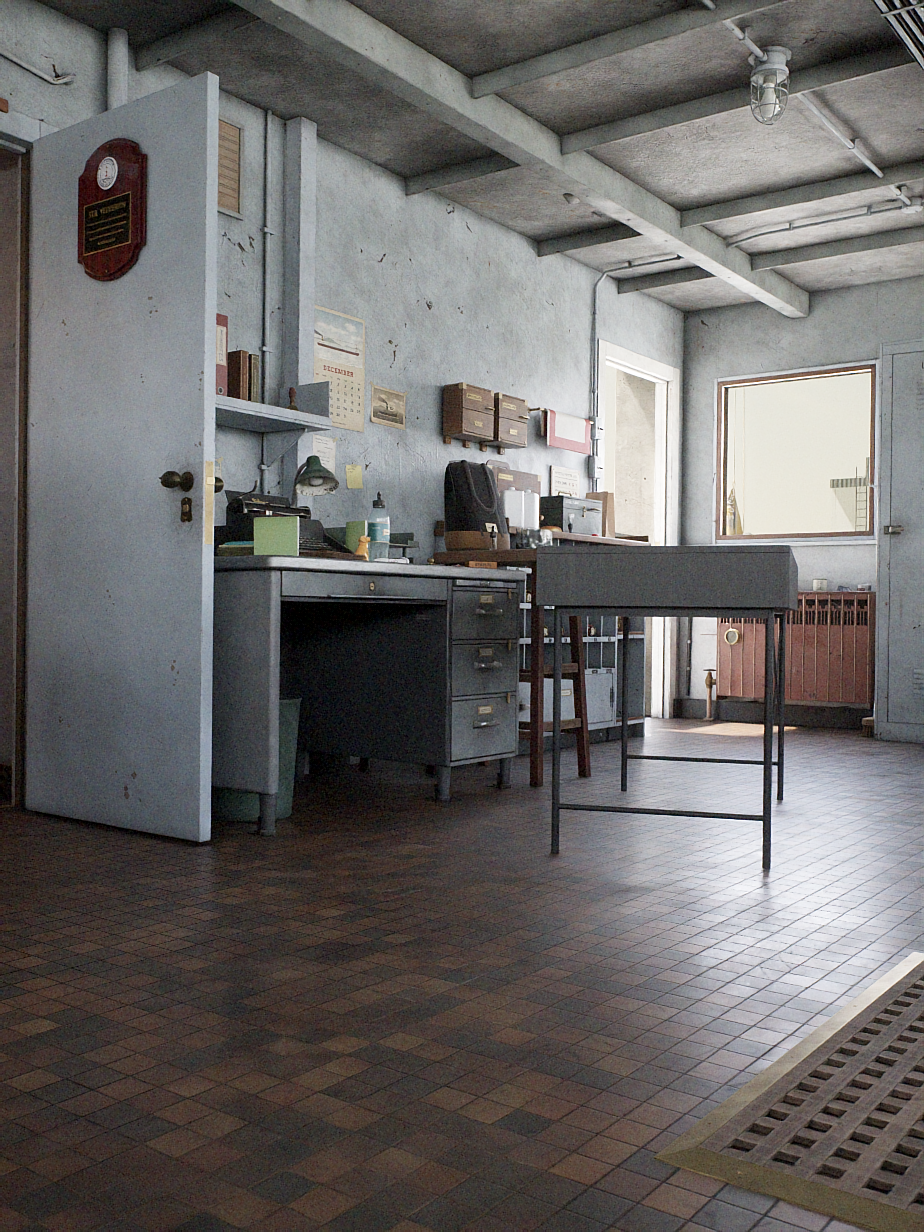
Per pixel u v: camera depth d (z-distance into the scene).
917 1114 1.372
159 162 3.037
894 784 4.169
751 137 4.325
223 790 3.265
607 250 5.687
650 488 6.898
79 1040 1.604
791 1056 1.558
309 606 4.007
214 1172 1.232
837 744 5.461
